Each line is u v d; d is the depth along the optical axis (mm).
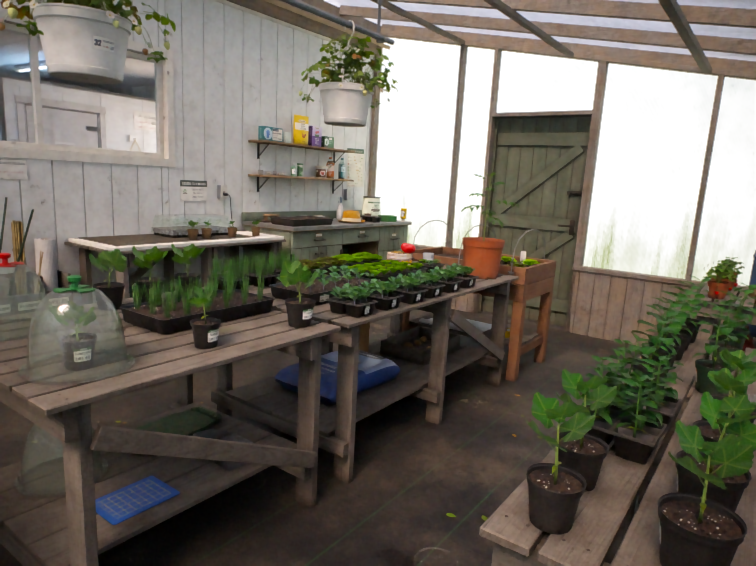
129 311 2014
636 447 1185
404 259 3816
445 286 2950
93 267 3963
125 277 3527
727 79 4342
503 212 5603
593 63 4902
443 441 2882
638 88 4717
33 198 3576
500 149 5538
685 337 1982
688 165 4572
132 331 1956
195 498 1889
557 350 4632
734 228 4439
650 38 3959
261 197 5135
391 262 3370
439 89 5819
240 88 4754
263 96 4970
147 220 4245
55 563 1546
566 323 5246
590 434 1125
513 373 3813
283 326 2127
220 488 1963
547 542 910
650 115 4689
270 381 2996
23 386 1426
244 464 2123
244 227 4988
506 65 5365
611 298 4977
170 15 4137
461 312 5828
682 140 4574
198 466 2094
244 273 2884
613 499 1048
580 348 4728
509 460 2718
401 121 6143
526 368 4125
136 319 2008
